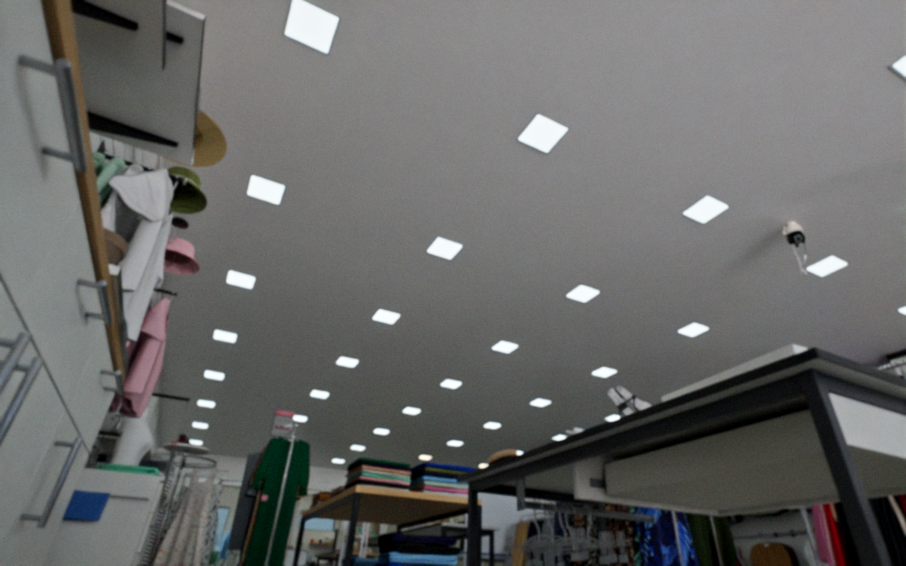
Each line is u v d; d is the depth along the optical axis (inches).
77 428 42.77
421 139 113.89
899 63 95.10
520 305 177.94
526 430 312.13
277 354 220.09
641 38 92.15
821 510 157.94
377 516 126.38
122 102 59.83
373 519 131.81
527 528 290.65
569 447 48.52
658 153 115.81
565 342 202.94
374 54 96.14
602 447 44.93
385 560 101.80
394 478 102.10
